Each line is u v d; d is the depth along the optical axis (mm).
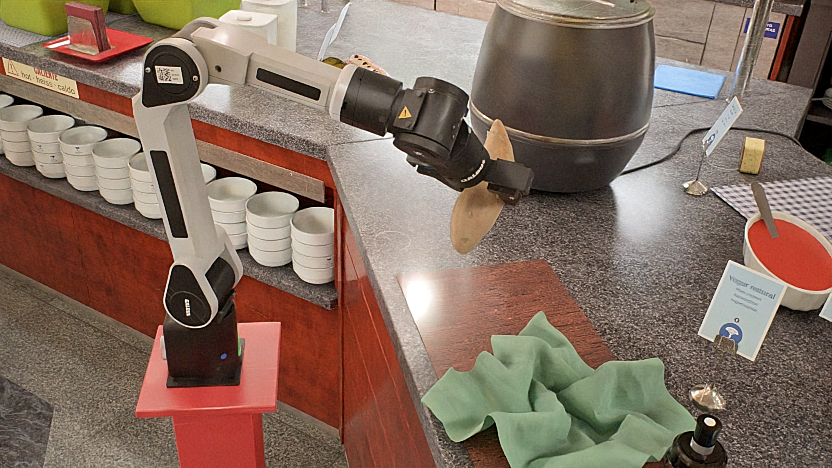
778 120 1879
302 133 1691
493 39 1387
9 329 2472
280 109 1798
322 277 1882
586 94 1323
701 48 3226
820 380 1075
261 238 1905
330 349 1989
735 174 1615
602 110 1338
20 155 2324
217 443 1014
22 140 2303
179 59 743
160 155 828
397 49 2203
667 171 1612
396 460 1370
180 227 872
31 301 2599
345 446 2042
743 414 1011
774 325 1178
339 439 2139
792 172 1635
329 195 2168
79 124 2334
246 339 1049
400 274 1248
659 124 1824
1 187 2485
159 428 2143
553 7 1320
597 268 1289
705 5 3157
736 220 1449
